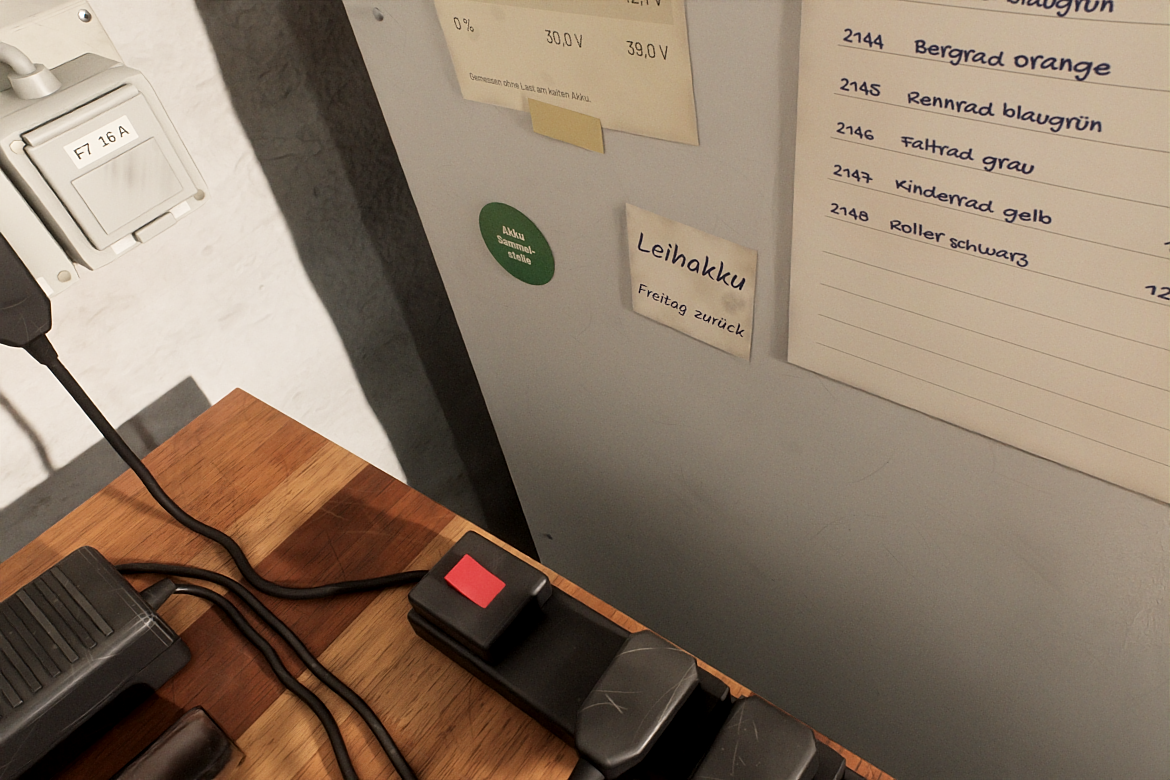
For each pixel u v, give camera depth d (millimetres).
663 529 660
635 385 556
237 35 649
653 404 557
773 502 544
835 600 573
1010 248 335
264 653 509
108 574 510
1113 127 288
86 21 518
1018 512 422
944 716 581
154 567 567
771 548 581
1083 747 511
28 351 487
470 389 1038
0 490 656
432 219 580
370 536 563
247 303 761
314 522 579
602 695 393
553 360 600
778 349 451
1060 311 340
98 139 486
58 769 481
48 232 491
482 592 470
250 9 647
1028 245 330
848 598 562
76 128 477
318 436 635
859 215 367
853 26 318
